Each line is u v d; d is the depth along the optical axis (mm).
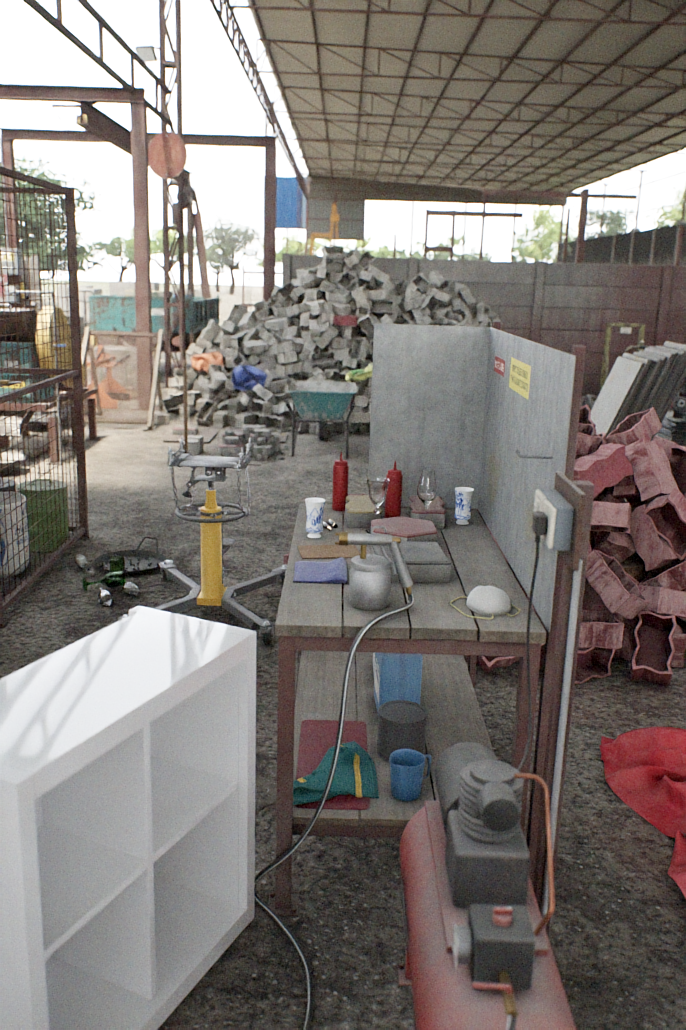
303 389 8953
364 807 2411
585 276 13195
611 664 3995
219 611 4486
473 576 2569
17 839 1519
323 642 2197
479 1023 1502
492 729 3384
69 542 5305
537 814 2314
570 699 2021
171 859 2390
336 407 8319
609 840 2728
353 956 2232
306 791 2458
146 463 7897
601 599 4013
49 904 1783
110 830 1956
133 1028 1938
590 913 2409
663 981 2181
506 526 2754
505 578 2560
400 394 3233
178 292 13034
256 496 6836
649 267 13157
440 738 2790
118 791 1920
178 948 2171
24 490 5236
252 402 9925
